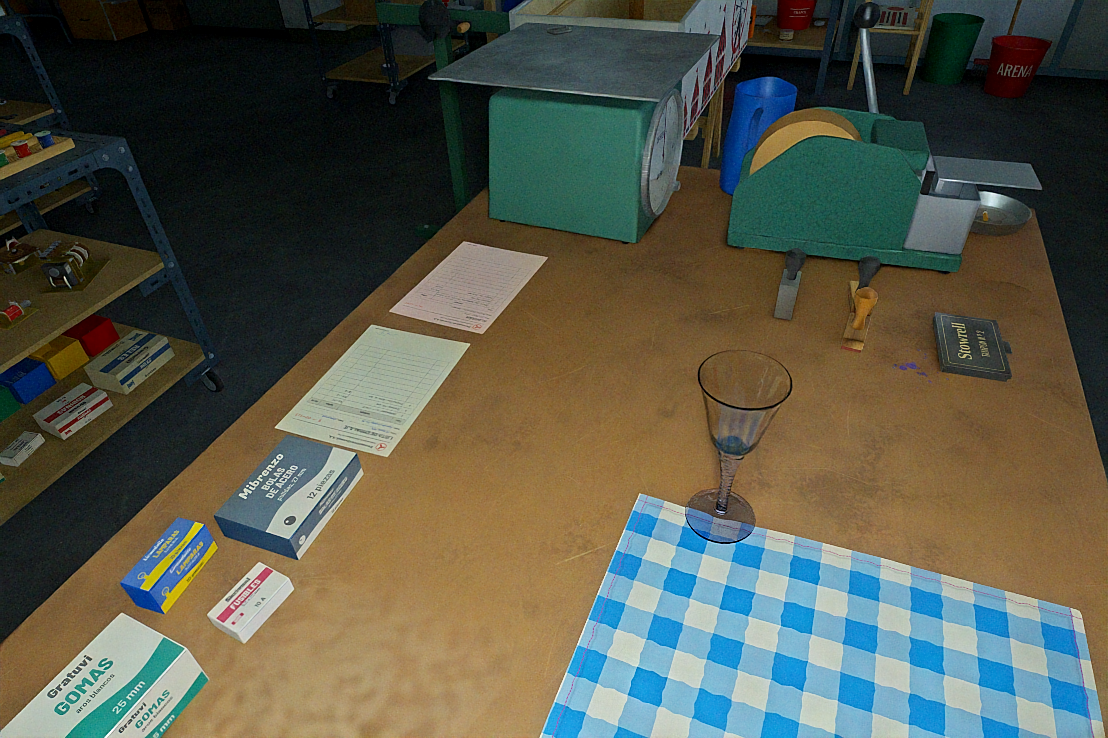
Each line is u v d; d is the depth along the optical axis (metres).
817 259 1.023
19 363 2.026
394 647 0.577
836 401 0.785
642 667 0.553
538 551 0.646
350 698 0.545
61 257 1.774
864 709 0.519
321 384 0.847
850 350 0.854
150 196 3.363
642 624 0.582
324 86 4.604
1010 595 0.587
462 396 0.820
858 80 4.232
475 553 0.647
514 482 0.712
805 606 0.588
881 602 0.587
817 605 0.588
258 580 0.613
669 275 1.006
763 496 0.684
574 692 0.540
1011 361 0.825
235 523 0.647
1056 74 4.157
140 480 1.902
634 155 0.978
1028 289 0.940
